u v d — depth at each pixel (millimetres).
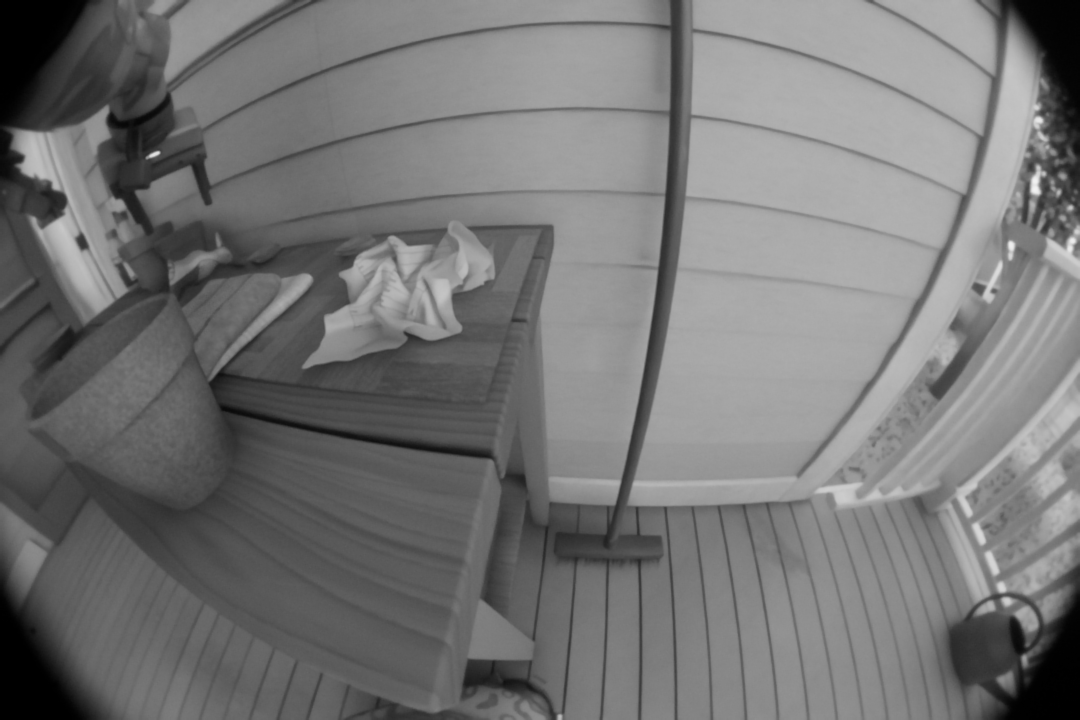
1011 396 377
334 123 353
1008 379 353
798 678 455
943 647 338
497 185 404
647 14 248
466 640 103
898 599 508
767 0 205
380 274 226
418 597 100
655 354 426
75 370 80
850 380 531
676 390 606
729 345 526
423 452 152
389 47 288
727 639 578
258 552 105
